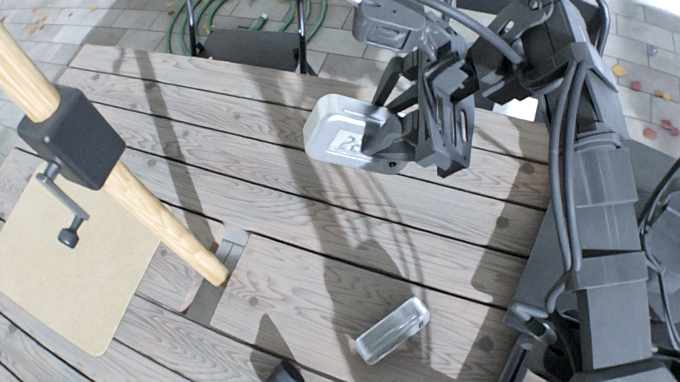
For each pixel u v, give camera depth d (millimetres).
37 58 2492
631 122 1566
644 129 1541
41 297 809
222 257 1616
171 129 952
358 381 648
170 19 2355
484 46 328
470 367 627
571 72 254
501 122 814
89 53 1155
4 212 942
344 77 1914
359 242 754
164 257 807
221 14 2283
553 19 288
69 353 746
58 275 826
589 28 963
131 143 956
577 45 261
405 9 319
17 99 363
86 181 443
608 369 228
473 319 660
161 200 879
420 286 703
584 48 260
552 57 278
